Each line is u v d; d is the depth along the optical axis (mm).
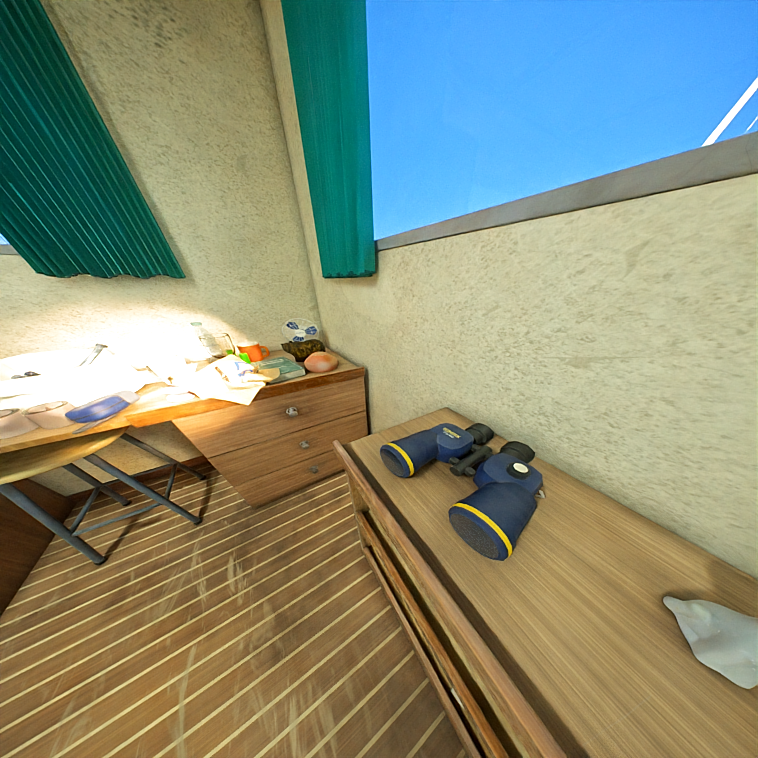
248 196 725
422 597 415
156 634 607
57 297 642
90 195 555
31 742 464
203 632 610
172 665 558
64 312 664
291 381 668
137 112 549
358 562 763
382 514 252
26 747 459
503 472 276
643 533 250
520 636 178
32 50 436
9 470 517
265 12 545
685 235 180
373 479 320
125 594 685
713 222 168
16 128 472
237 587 700
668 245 188
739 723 142
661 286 199
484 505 228
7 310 611
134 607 658
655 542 242
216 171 663
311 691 522
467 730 443
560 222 239
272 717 491
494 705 309
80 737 469
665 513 254
